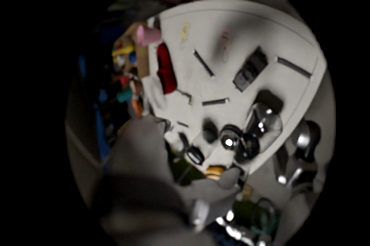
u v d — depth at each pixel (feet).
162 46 0.903
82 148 2.665
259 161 0.890
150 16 3.265
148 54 1.235
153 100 1.827
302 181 0.430
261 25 0.369
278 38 0.343
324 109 1.024
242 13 0.392
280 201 3.490
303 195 0.297
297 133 0.616
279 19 0.261
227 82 0.760
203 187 0.185
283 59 0.382
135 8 3.403
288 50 0.335
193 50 0.776
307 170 0.427
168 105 1.518
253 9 0.330
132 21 4.338
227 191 0.180
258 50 0.481
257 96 0.648
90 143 4.644
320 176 1.330
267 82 0.547
